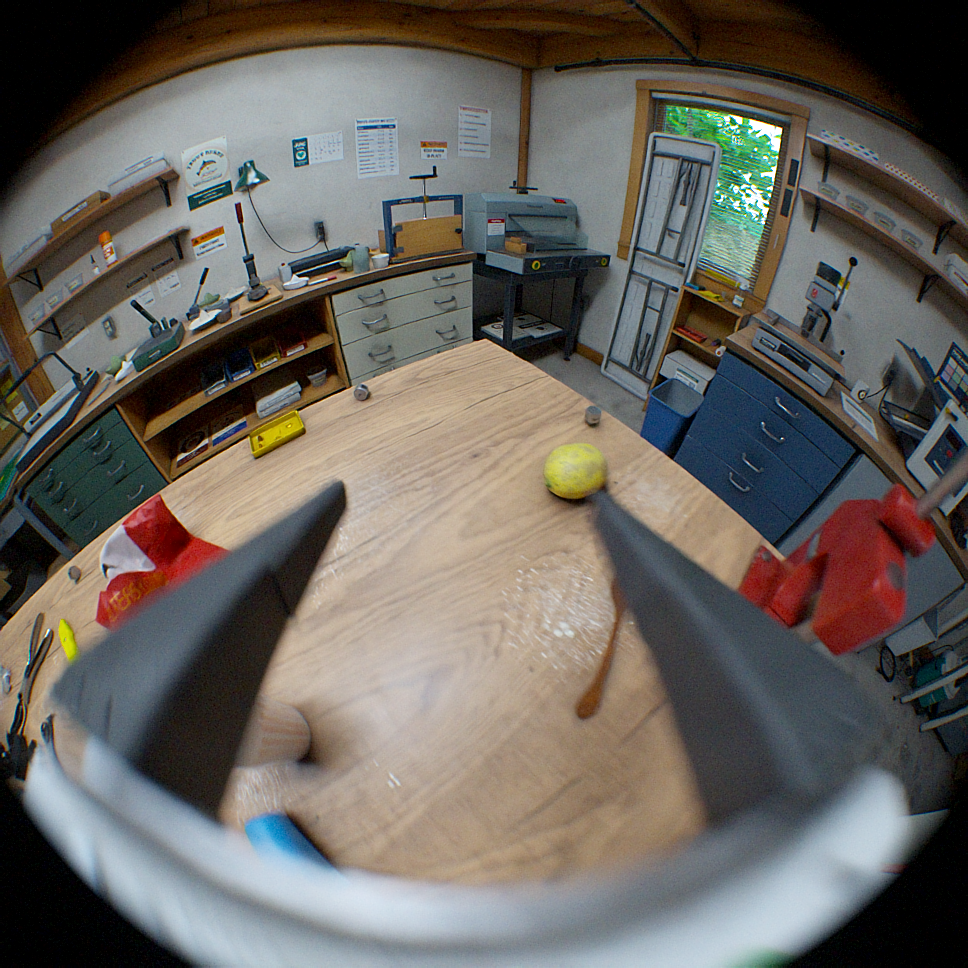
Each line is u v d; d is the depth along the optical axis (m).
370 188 1.441
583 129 1.331
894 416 0.665
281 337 1.380
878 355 0.769
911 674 0.509
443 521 0.435
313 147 1.040
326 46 0.521
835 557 0.205
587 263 1.697
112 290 0.766
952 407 0.319
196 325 0.942
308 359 1.794
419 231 1.283
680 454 1.515
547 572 0.390
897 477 0.573
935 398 0.433
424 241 1.336
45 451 0.513
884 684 0.675
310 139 0.990
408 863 0.163
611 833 0.184
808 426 0.888
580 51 0.815
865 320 0.759
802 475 0.980
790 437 0.977
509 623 0.348
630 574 0.075
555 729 0.269
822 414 0.827
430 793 0.221
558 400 0.619
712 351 1.482
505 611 0.357
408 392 0.627
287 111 0.771
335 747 0.242
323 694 0.280
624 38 0.580
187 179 0.709
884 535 0.140
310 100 0.788
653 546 0.072
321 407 0.599
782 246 0.949
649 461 0.518
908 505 0.117
